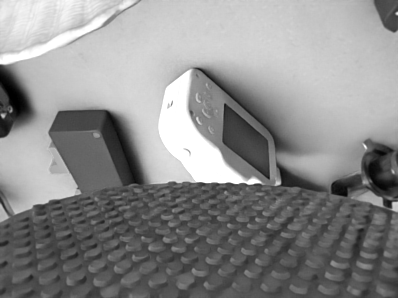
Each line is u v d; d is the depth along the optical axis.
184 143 0.226
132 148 0.319
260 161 0.258
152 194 0.107
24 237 0.077
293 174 0.326
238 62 0.248
